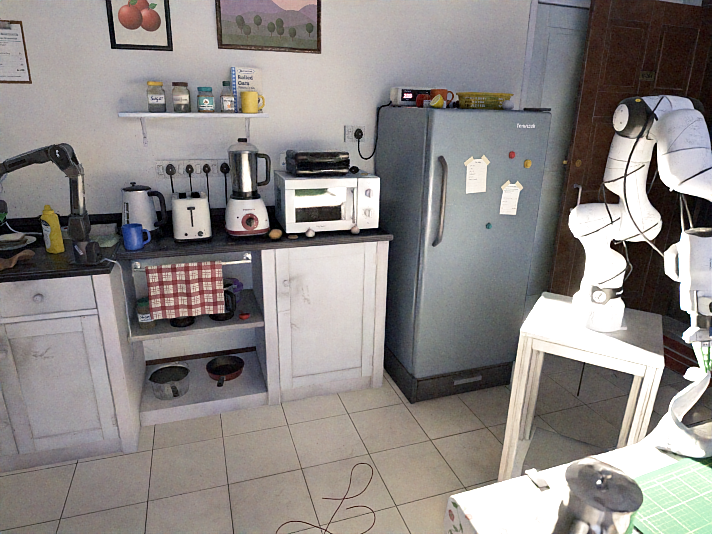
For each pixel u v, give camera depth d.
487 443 2.121
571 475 0.652
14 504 1.727
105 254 1.865
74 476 1.872
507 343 2.414
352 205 2.227
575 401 2.440
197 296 1.982
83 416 1.906
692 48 2.780
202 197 2.064
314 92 2.390
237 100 2.202
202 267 1.955
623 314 1.578
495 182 2.093
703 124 1.074
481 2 2.523
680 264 1.031
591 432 2.202
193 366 2.548
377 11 2.366
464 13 2.512
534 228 2.242
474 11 2.526
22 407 1.808
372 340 2.426
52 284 1.709
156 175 2.239
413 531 1.667
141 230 1.929
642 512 0.820
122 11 2.016
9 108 1.997
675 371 2.726
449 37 2.526
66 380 1.840
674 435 1.024
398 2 2.385
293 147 2.442
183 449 2.043
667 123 1.106
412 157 2.115
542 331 1.445
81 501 1.754
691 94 2.873
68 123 2.086
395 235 2.375
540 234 3.160
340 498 1.805
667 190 3.057
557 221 3.173
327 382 2.417
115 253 1.883
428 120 1.945
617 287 1.423
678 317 3.474
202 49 2.168
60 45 1.988
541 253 3.214
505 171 2.092
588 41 2.566
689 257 1.001
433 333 2.240
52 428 1.880
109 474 1.890
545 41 2.740
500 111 1.998
